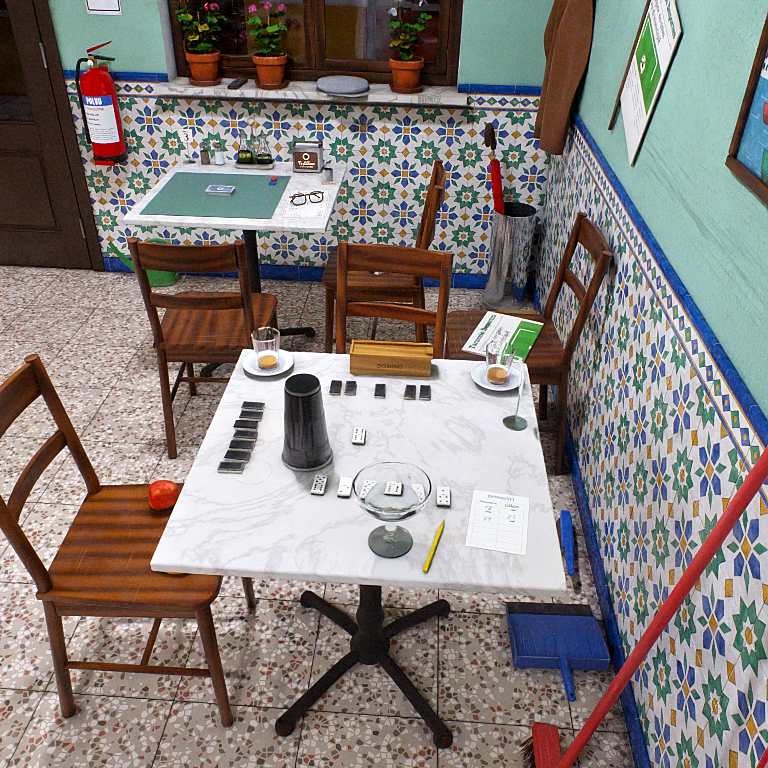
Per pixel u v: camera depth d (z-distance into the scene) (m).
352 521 1.314
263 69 3.159
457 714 1.804
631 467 1.883
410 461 1.456
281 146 3.412
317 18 3.209
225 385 2.977
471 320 2.541
